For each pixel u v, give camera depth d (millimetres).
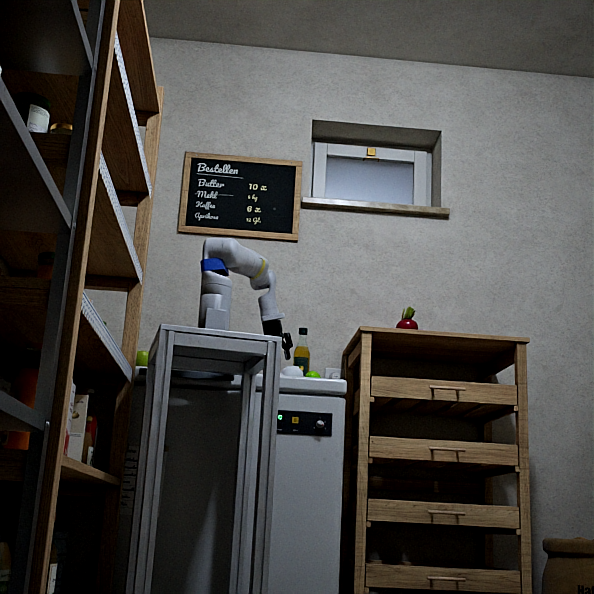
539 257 3632
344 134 3839
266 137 3670
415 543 3267
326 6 3466
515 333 3530
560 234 3669
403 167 3901
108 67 1763
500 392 2983
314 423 2614
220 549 2495
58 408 1558
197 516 2514
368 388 2943
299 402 2632
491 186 3702
